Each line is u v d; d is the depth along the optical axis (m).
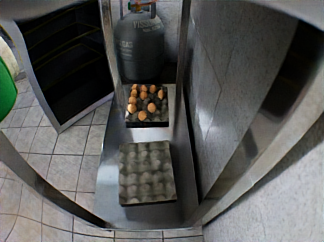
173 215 0.573
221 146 0.447
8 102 0.927
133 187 0.599
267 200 0.236
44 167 0.763
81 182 0.748
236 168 0.209
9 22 0.369
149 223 0.549
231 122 0.380
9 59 1.097
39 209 0.616
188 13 0.665
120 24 0.849
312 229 0.132
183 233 0.655
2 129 0.859
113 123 0.801
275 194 0.218
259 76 0.257
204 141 0.626
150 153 0.704
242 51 0.306
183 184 0.647
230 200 0.283
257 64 0.259
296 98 0.105
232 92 0.367
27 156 0.781
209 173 0.565
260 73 0.253
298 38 0.093
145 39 0.879
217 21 0.426
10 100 0.952
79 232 0.603
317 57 0.079
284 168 0.202
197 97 0.726
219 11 0.402
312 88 0.093
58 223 0.602
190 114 0.905
